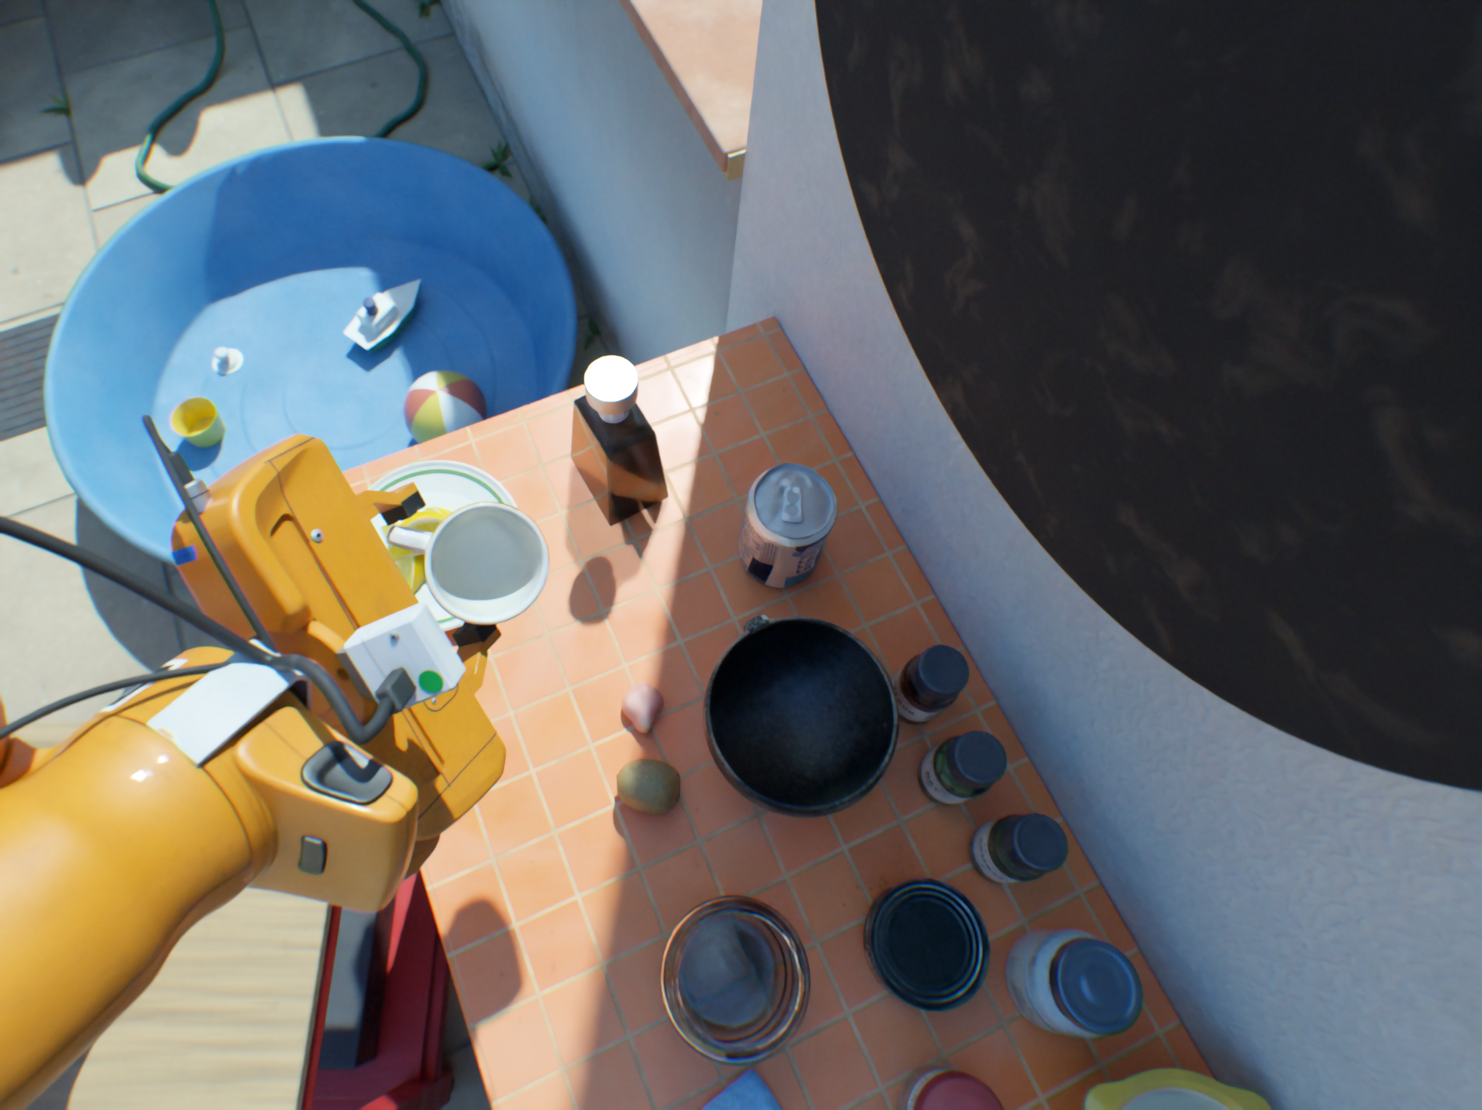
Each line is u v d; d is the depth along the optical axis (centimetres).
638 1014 70.1
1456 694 28.7
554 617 83.3
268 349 193.4
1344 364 27.8
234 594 38.7
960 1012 70.4
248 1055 80.1
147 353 186.4
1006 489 51.4
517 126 201.8
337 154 191.3
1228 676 39.0
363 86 229.1
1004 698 79.2
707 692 72.3
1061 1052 69.3
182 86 228.4
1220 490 35.1
